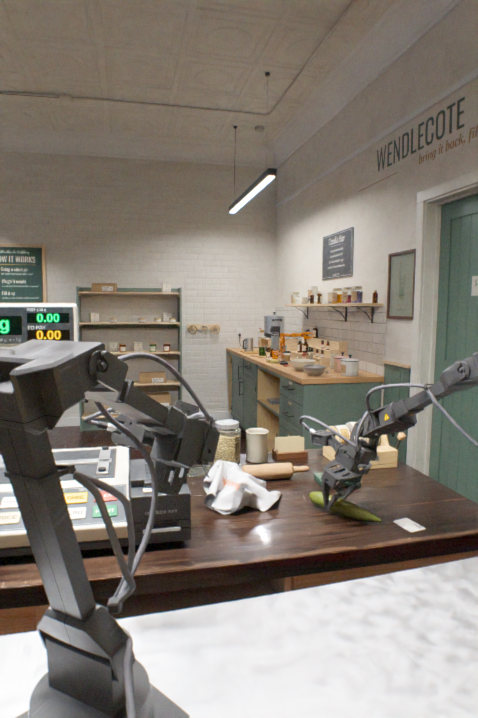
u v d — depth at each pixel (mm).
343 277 4081
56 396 373
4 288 5224
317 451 1556
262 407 4635
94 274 5443
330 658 645
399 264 3215
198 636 690
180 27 3141
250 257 5827
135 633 694
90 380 404
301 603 771
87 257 5406
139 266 5545
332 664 633
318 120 4425
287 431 3690
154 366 5703
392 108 3254
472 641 674
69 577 424
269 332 5202
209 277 5741
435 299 2979
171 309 5679
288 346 5168
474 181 2471
